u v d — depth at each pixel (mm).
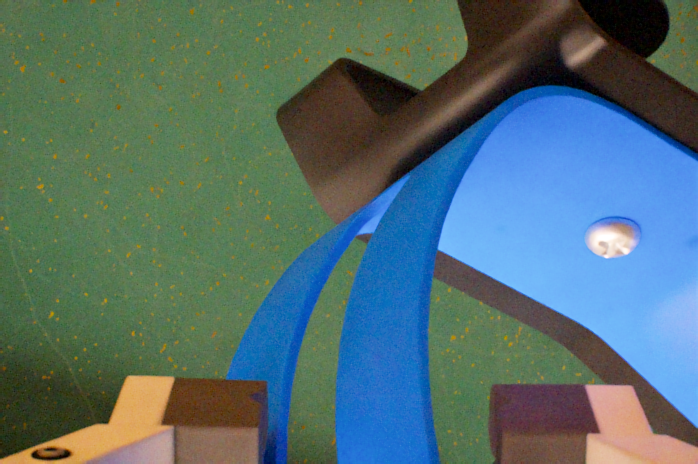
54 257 347
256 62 358
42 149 342
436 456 174
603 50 221
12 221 342
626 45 243
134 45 346
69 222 347
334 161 246
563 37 221
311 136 247
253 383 187
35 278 346
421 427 175
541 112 223
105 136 347
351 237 218
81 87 343
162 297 359
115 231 352
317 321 376
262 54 358
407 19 371
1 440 350
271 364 203
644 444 171
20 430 351
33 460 163
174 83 351
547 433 175
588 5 237
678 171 237
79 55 341
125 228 352
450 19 375
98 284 352
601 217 244
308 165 249
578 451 175
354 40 366
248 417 178
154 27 347
